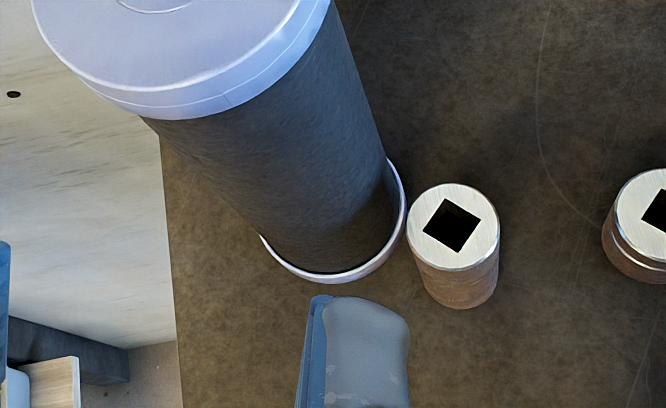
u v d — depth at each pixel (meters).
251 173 0.213
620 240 0.286
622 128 0.329
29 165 0.577
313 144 0.211
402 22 0.371
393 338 0.102
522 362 0.309
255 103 0.178
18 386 0.948
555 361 0.306
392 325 0.105
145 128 0.544
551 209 0.325
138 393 1.271
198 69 0.157
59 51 0.167
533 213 0.327
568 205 0.324
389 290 0.331
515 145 0.338
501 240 0.326
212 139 0.190
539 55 0.348
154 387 1.268
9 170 0.581
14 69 0.453
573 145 0.332
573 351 0.306
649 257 0.277
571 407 0.300
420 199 0.265
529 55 0.350
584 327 0.308
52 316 1.018
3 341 0.119
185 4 0.162
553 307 0.313
